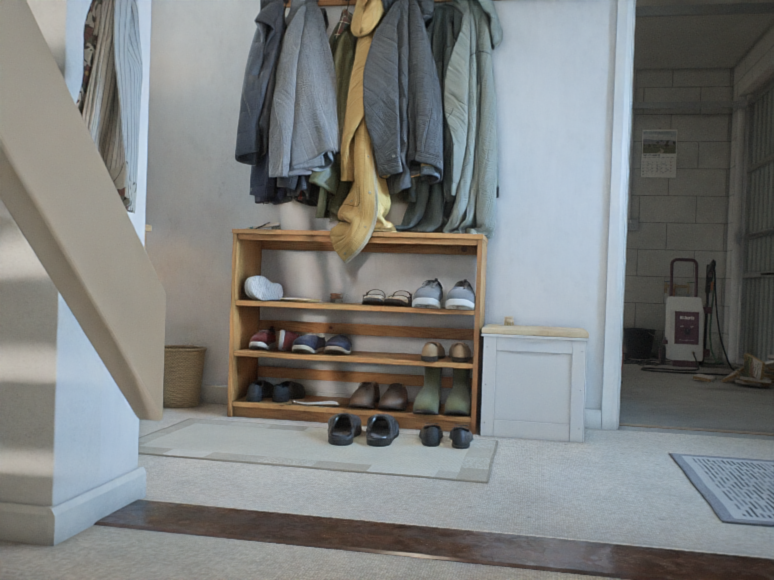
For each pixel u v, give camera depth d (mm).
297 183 3140
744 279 6188
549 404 2878
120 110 1429
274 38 3123
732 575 1548
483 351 3236
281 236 3085
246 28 3418
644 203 6603
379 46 3053
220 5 3440
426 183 3154
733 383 4884
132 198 1583
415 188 3156
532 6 3187
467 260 3246
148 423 2933
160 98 3497
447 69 3090
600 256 3145
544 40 3179
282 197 3279
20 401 1627
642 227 6608
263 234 3099
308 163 3023
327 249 3327
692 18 5322
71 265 499
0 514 1621
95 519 1747
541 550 1656
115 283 549
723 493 2180
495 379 2915
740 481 2326
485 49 3103
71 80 1623
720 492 2190
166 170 3495
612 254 3120
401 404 3019
